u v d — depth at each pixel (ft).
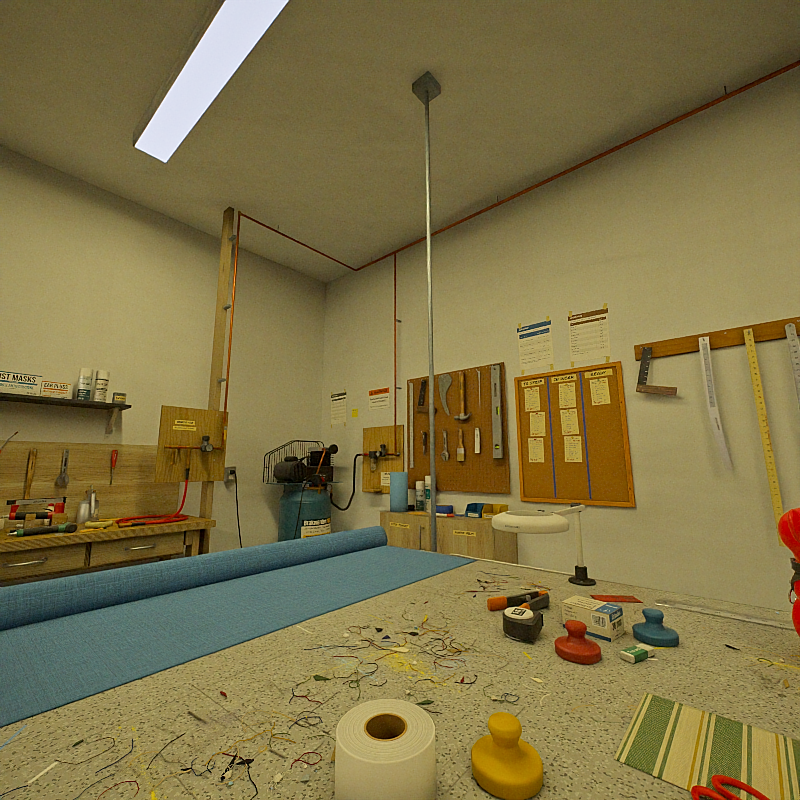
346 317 12.071
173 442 7.610
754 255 5.934
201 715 1.699
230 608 2.964
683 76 6.118
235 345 10.399
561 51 5.740
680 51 5.747
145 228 9.080
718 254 6.223
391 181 8.348
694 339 6.236
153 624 2.670
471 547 7.291
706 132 6.535
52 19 5.301
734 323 5.987
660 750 1.471
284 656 2.223
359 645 2.355
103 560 6.408
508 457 7.999
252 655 2.236
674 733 1.564
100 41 5.578
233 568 3.759
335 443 11.666
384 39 5.568
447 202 9.022
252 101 6.505
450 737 1.554
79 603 2.892
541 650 2.281
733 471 5.781
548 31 5.475
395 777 1.161
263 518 10.438
